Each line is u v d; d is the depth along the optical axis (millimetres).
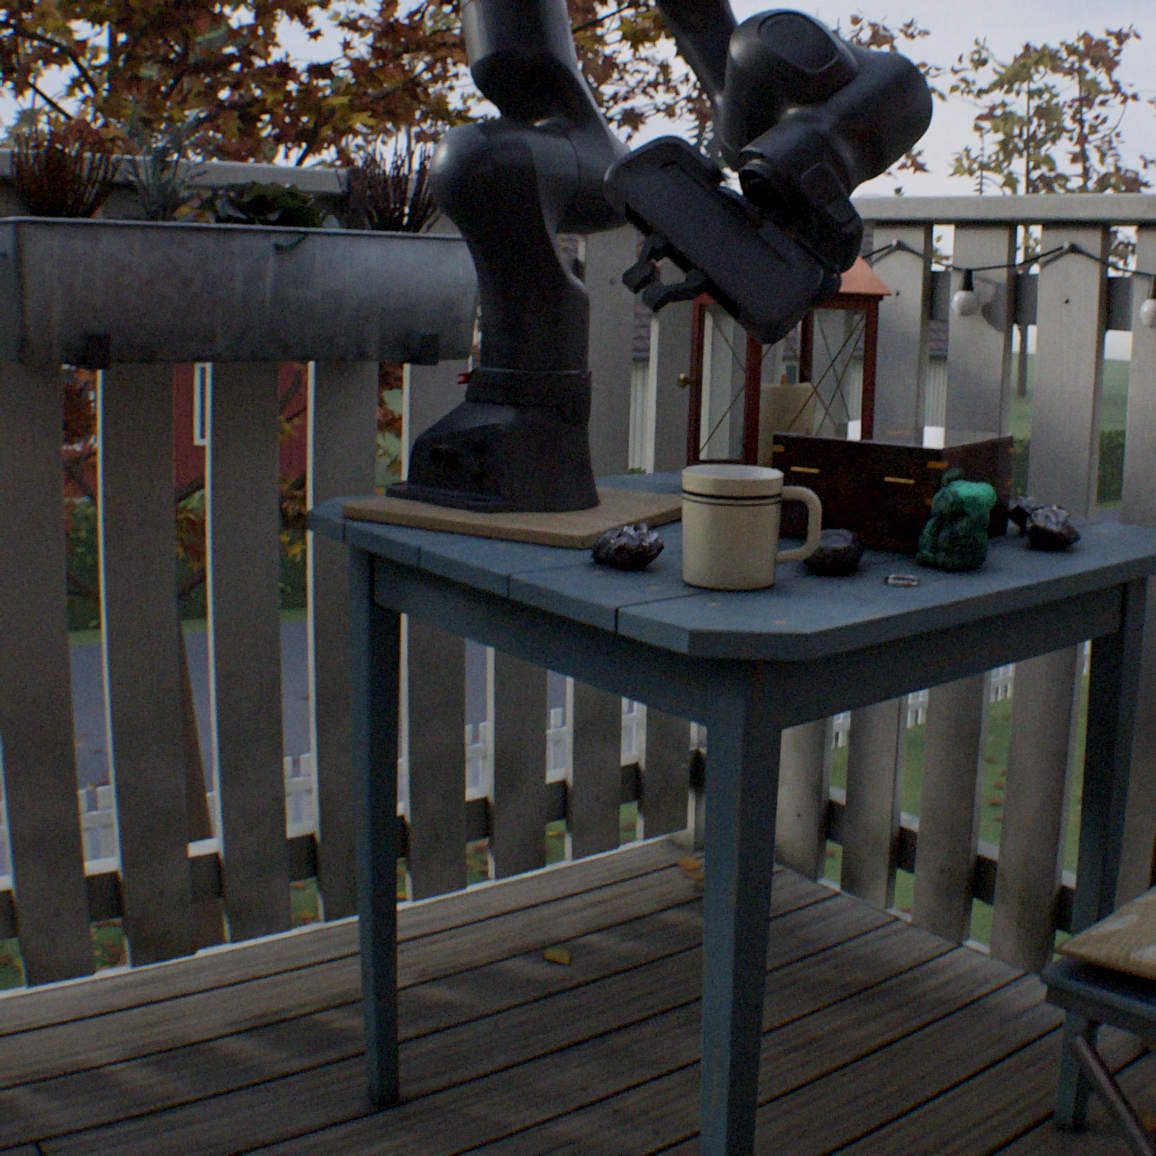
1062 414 1748
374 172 1661
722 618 1022
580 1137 1444
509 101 1421
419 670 1909
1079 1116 1478
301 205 1541
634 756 2246
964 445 1325
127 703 1618
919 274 1915
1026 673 1793
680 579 1153
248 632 1728
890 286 1954
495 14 1378
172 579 1652
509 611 1242
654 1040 1677
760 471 1174
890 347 1956
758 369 1542
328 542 1800
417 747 1914
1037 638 1307
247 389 1706
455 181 1305
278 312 1518
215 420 1679
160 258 1413
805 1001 1799
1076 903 1467
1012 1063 1637
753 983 1057
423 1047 1615
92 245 1359
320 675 1803
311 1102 1462
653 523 1393
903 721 1962
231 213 1504
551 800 2107
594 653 1157
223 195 1521
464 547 1245
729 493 1104
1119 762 1439
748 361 1546
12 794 1517
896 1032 1718
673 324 2174
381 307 1606
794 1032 1712
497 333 1378
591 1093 1541
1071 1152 1433
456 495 1392
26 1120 1331
